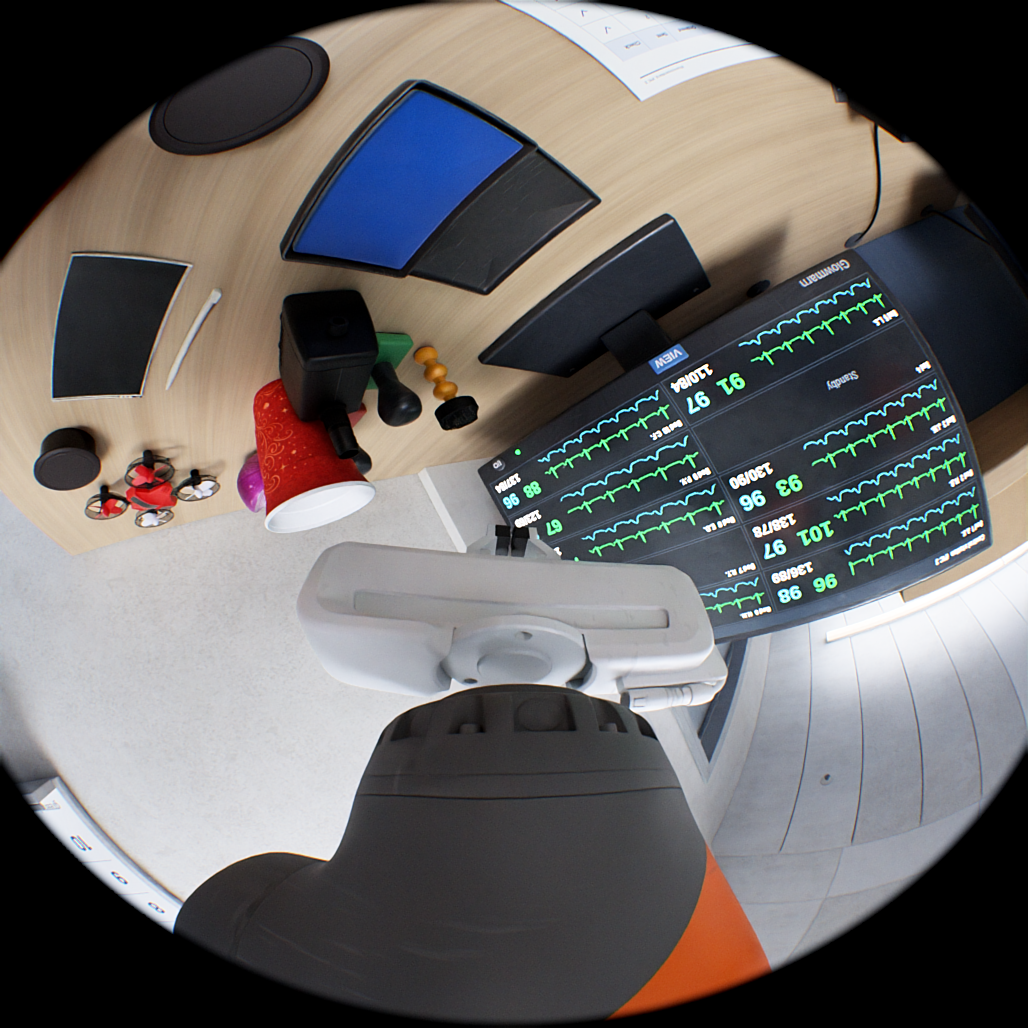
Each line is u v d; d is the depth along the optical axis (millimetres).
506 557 184
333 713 346
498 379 373
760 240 205
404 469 544
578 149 96
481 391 386
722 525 275
